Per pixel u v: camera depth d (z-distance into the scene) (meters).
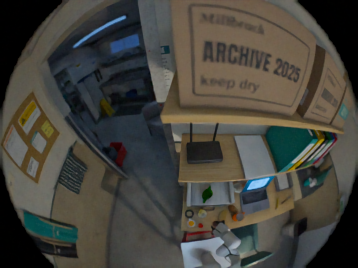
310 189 0.528
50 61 0.752
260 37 0.091
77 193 0.760
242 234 0.769
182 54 0.142
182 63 0.154
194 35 0.115
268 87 0.156
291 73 0.114
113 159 1.674
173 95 0.264
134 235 1.171
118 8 0.562
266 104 0.186
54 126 0.590
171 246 1.073
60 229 0.336
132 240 1.109
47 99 0.454
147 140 2.357
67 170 0.697
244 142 0.611
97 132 2.703
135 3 0.584
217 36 0.111
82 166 0.909
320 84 0.087
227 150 0.609
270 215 0.658
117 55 2.597
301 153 0.304
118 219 1.326
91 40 1.544
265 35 0.084
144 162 2.018
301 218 0.651
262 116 0.197
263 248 0.760
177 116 0.215
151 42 0.314
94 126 2.908
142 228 1.259
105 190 1.348
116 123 2.849
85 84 2.204
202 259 0.464
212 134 0.694
